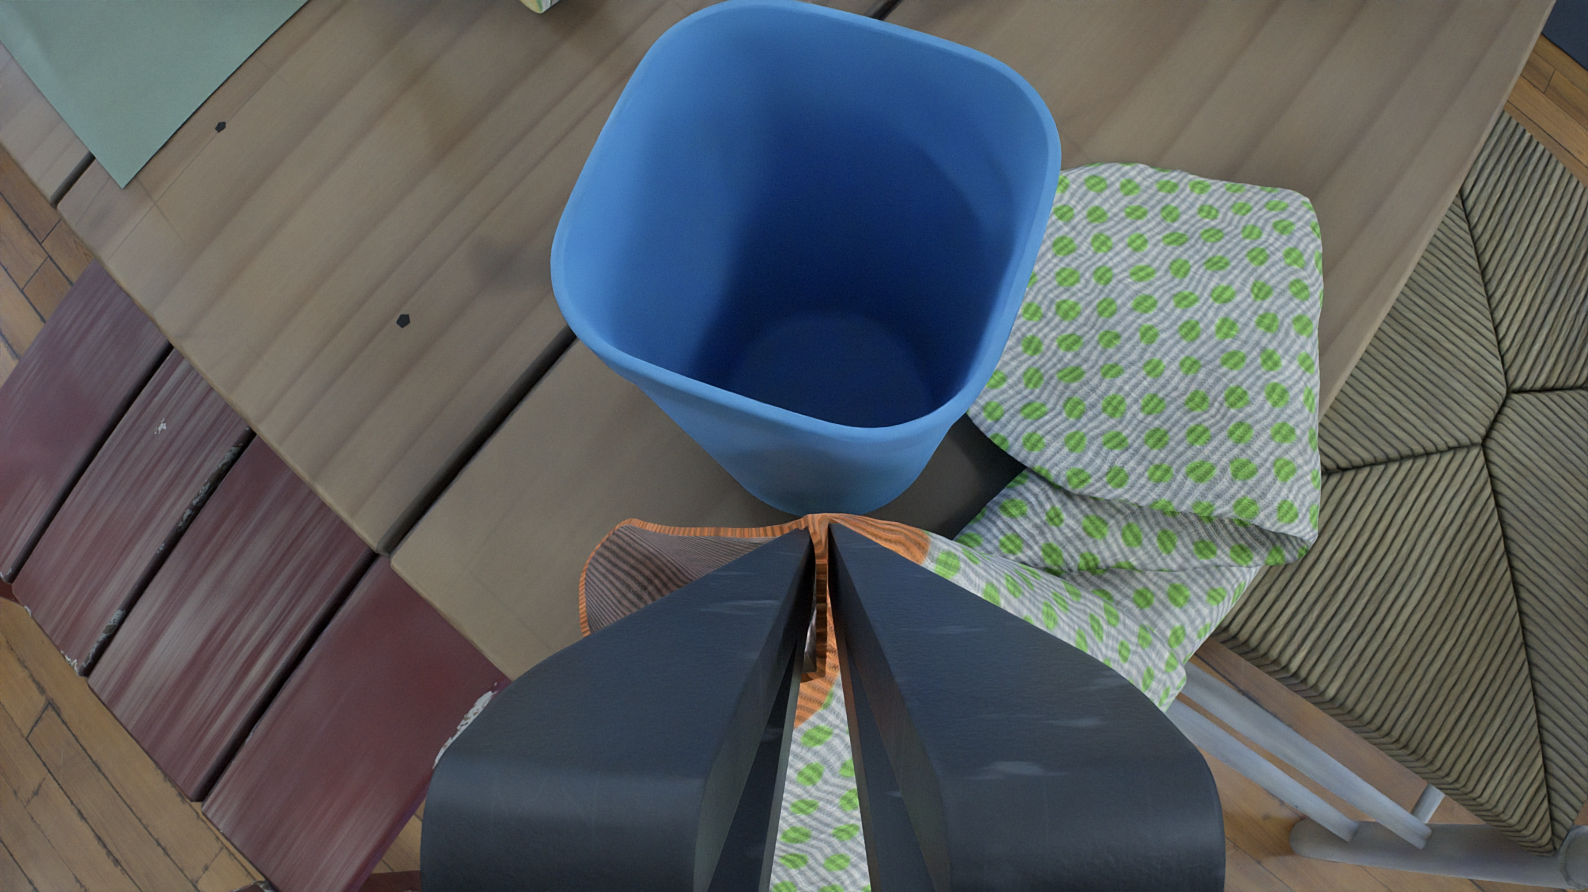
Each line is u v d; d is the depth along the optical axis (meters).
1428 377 0.543
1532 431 0.533
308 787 0.526
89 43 0.288
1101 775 0.072
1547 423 0.533
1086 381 0.232
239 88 0.277
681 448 0.244
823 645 0.135
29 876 0.963
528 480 0.244
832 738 0.171
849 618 0.123
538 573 0.239
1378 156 0.252
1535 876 0.506
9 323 1.120
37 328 1.114
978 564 0.170
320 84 0.275
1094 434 0.226
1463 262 0.558
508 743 0.076
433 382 0.251
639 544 0.207
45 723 1.001
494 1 0.277
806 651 0.144
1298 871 0.904
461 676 0.536
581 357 0.250
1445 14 0.262
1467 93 0.255
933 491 0.238
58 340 0.600
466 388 0.250
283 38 0.280
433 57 0.274
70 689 1.009
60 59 0.288
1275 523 0.208
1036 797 0.071
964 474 0.238
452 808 0.071
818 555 0.134
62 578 0.562
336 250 0.262
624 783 0.073
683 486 0.241
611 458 0.244
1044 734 0.078
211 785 0.535
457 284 0.257
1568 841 0.481
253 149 0.272
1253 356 0.221
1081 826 0.070
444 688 0.535
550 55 0.271
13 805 0.982
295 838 0.520
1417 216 0.247
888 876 0.107
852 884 0.197
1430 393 0.541
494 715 0.081
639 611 0.106
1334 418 0.541
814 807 0.181
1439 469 0.531
